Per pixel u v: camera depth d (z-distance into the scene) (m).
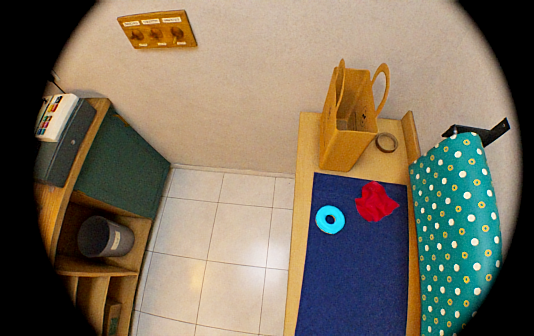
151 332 1.335
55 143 0.769
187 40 0.669
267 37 0.659
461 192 0.388
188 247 1.577
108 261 1.427
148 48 0.721
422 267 0.468
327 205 0.778
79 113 0.851
